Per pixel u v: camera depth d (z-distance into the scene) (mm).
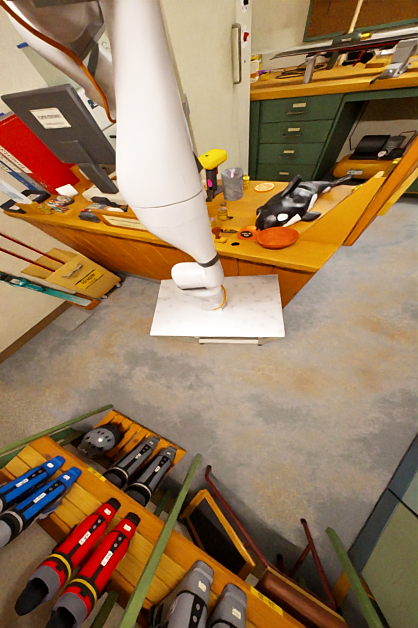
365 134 1677
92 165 716
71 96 503
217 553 775
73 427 1365
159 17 107
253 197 749
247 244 649
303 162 1692
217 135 1347
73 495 782
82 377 1525
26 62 839
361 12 1131
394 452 1007
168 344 1516
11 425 1456
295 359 1297
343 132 1581
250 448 1126
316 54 1136
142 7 99
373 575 754
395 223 1629
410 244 1517
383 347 1233
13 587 591
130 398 1383
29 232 1247
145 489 847
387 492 924
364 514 930
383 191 384
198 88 1054
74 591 500
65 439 1244
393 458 998
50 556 554
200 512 909
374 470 991
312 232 565
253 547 740
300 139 1530
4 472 869
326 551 901
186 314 705
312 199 609
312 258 577
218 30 946
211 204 777
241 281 725
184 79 977
